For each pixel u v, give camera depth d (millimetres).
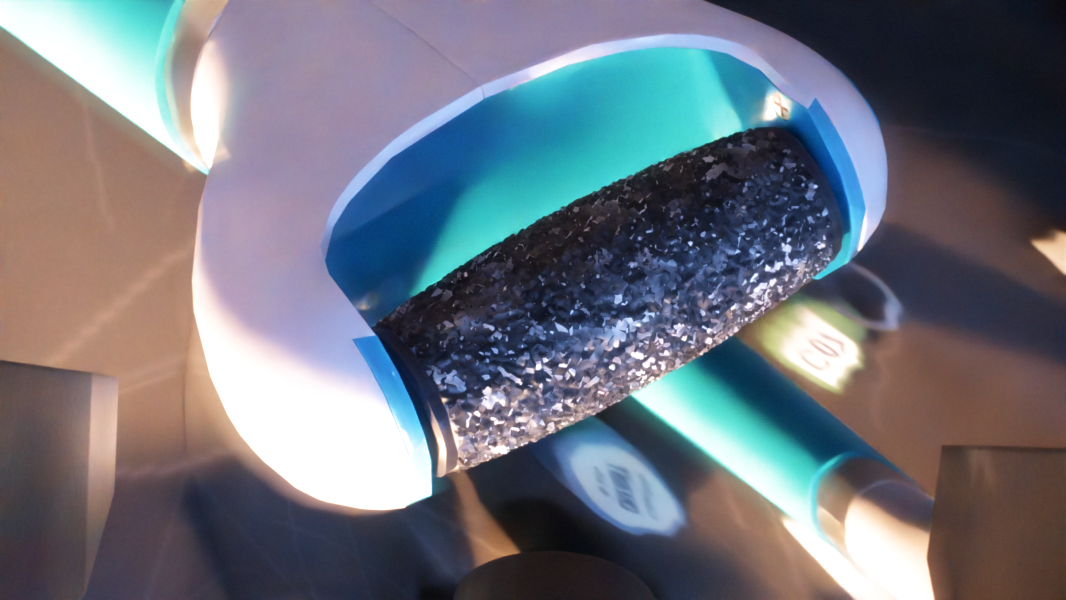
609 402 279
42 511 200
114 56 331
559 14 294
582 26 292
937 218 365
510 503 384
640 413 370
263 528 445
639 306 274
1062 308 345
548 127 295
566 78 295
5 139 424
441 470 273
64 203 435
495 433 271
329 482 271
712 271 277
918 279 358
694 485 359
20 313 439
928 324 351
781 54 289
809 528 344
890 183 373
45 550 202
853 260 364
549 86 295
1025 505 198
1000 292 351
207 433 457
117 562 472
